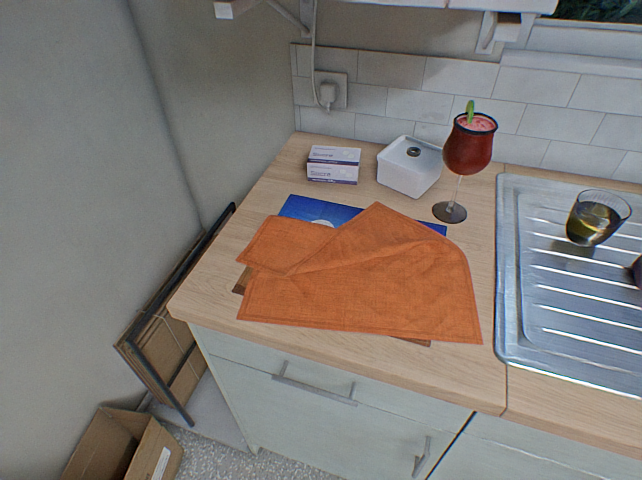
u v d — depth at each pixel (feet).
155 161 3.836
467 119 2.172
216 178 4.216
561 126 2.664
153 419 3.538
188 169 4.263
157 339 3.701
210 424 4.375
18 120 2.505
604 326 1.957
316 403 2.563
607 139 2.625
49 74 2.634
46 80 2.623
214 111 3.590
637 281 2.110
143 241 3.920
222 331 2.085
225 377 2.799
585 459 1.898
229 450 4.284
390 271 2.219
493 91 2.651
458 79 2.672
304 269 2.212
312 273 2.226
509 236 2.403
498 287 2.116
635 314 2.003
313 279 2.194
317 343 1.912
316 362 2.129
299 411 2.786
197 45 3.175
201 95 3.512
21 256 2.722
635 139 2.568
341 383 2.213
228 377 2.777
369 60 2.780
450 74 2.666
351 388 2.117
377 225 2.500
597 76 2.392
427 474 2.831
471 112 2.120
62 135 2.823
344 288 2.140
